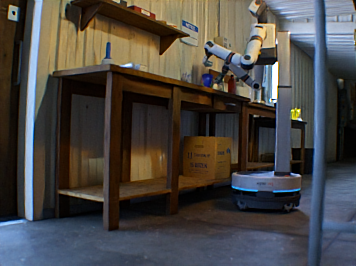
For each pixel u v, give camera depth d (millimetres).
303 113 6918
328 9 5158
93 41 2559
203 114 3698
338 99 9807
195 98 2789
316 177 1247
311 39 5975
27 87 2185
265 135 5293
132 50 2883
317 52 1253
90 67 2064
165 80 2404
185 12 3528
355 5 2188
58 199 2249
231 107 3248
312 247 1243
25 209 2173
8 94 2185
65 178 2295
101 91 2574
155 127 3179
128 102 2783
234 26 4420
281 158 2770
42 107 2195
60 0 2294
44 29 2180
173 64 3381
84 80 2382
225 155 3324
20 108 2219
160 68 3215
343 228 1195
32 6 2201
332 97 9239
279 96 2781
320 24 1247
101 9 2462
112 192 2046
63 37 2338
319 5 1248
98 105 2619
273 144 5561
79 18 2439
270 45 2738
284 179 2619
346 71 8442
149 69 3065
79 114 2477
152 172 3154
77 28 2431
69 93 2312
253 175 2744
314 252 1238
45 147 2243
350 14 5162
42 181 2201
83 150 2488
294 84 6448
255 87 3184
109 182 2027
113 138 2049
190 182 2911
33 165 2145
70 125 2325
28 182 2156
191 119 3636
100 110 2641
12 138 2217
